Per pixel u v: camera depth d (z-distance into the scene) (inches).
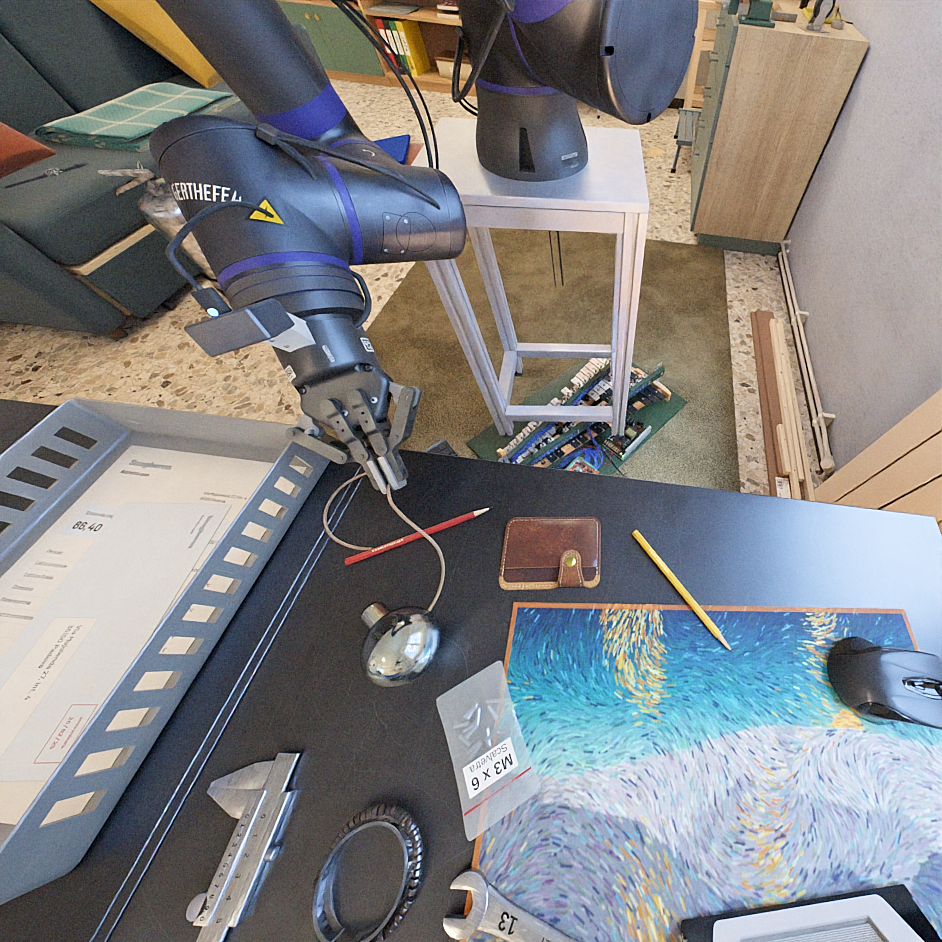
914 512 30.19
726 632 14.49
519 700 12.91
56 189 50.31
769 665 13.98
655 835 11.33
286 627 13.72
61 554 14.39
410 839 10.72
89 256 52.17
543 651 13.75
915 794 12.24
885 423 41.94
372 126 106.64
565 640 13.99
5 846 8.85
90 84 64.90
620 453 50.94
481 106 22.90
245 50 13.21
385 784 11.62
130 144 56.78
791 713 13.21
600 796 11.72
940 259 37.00
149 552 14.61
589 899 10.54
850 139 57.82
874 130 51.51
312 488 16.54
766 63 57.68
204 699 12.45
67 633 13.02
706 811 11.69
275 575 14.64
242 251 11.99
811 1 70.43
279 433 16.10
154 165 57.57
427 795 11.55
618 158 27.44
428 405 54.69
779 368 61.12
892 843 11.57
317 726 12.27
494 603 14.61
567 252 78.23
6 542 14.26
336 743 12.07
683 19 16.63
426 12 112.44
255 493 13.86
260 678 12.85
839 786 12.23
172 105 63.07
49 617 13.24
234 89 14.28
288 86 14.37
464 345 33.97
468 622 14.19
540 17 14.45
